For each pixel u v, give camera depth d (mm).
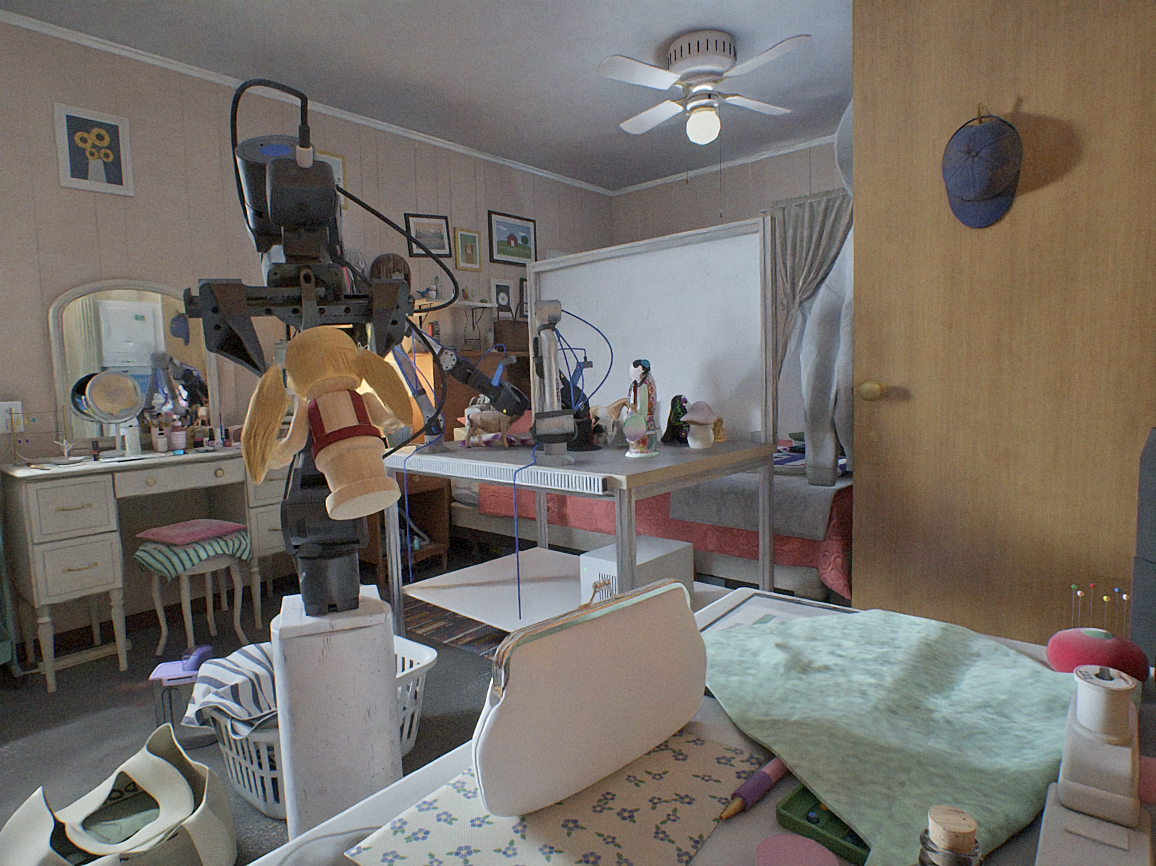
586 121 3588
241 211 2978
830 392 2043
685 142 3972
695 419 2073
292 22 2474
